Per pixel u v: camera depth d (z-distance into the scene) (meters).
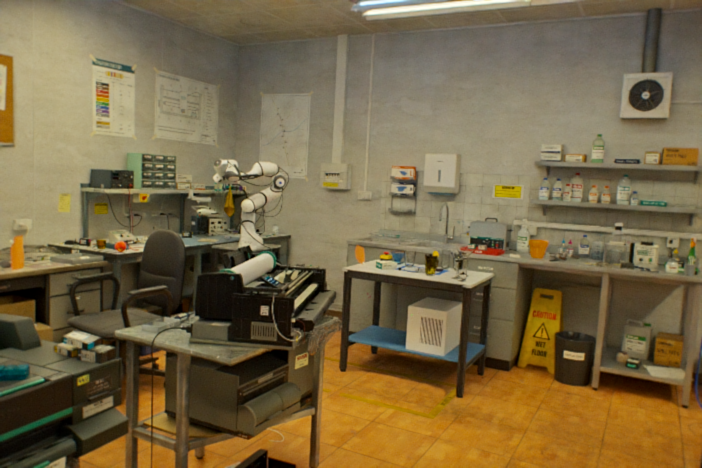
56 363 1.557
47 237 4.365
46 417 1.421
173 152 5.415
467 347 4.170
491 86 4.895
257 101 6.026
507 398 3.849
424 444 3.109
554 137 4.688
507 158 4.873
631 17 4.374
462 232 5.090
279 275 2.650
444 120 5.106
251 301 2.212
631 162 4.298
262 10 4.801
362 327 4.891
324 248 5.768
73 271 3.782
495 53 4.861
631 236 4.467
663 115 4.213
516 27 4.768
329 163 5.579
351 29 5.267
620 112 4.344
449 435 3.236
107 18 4.649
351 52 5.484
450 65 5.047
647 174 4.395
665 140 4.324
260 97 6.005
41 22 4.166
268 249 4.749
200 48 5.599
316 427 2.743
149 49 5.053
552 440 3.240
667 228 4.350
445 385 4.036
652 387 4.219
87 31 4.501
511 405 3.729
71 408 1.486
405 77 5.248
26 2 4.057
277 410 2.384
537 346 4.495
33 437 1.433
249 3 4.627
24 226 4.162
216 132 5.907
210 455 2.866
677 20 4.237
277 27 5.333
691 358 3.794
